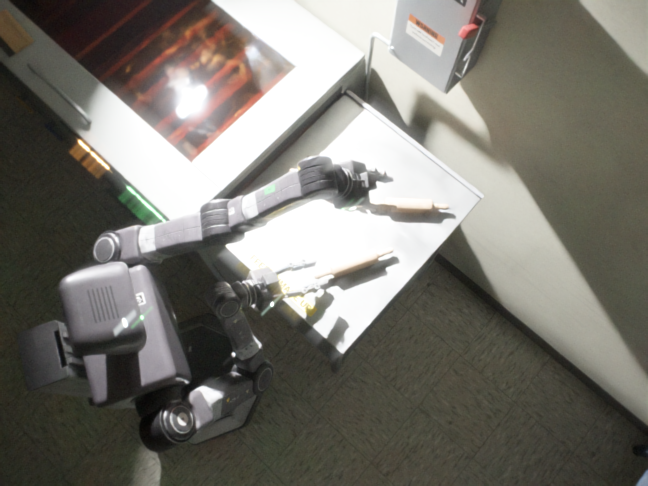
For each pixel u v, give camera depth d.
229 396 1.380
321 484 2.248
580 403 2.347
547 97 1.263
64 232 2.590
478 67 1.355
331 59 1.648
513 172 1.582
